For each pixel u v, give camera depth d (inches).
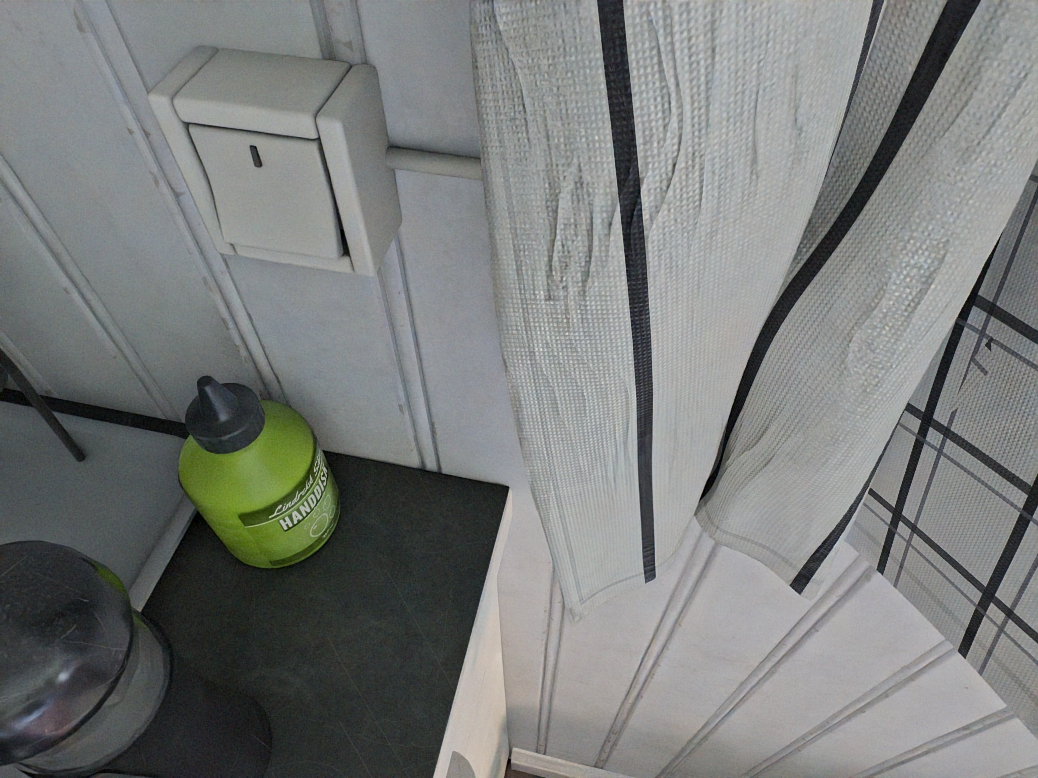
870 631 18.61
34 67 10.12
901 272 5.50
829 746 27.57
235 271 12.67
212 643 14.33
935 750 25.17
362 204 9.11
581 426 7.17
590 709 31.15
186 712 10.04
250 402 12.81
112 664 7.85
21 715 7.05
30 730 7.19
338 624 14.57
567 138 4.96
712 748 31.75
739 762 32.67
